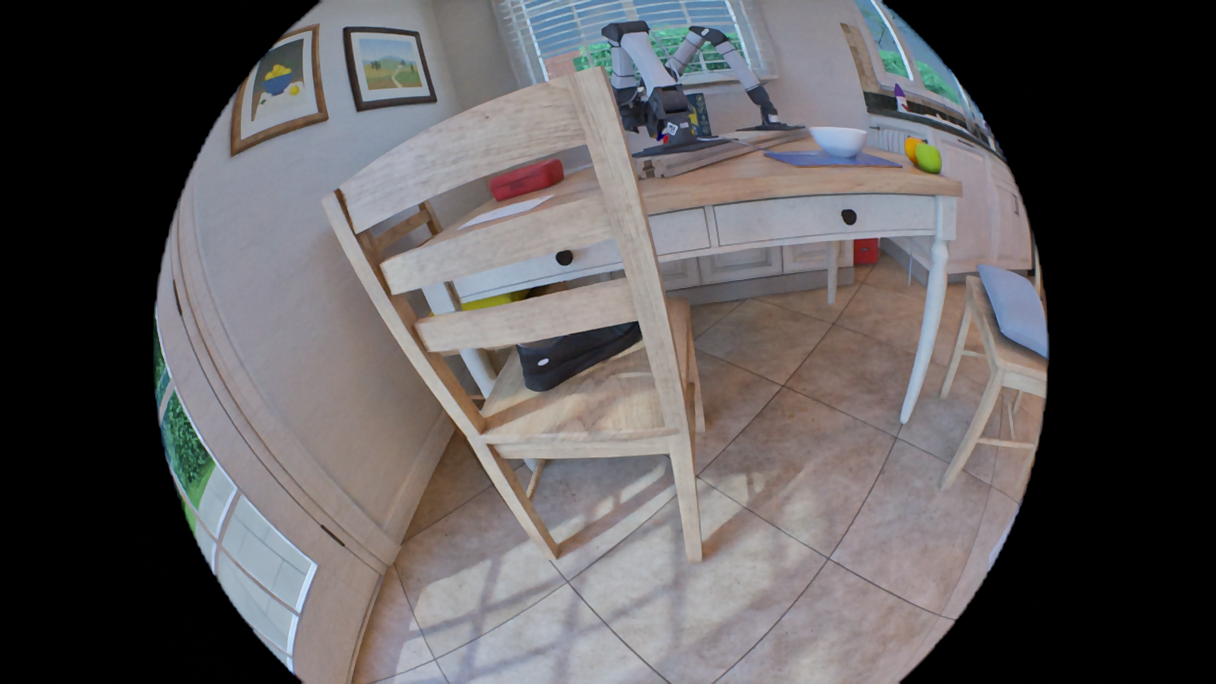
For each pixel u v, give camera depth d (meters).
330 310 0.914
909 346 1.105
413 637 0.696
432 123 1.447
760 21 1.186
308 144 0.756
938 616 0.322
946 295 1.247
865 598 0.524
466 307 1.066
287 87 0.557
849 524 0.707
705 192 0.589
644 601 0.730
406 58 1.158
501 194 1.040
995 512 0.413
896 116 1.077
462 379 1.576
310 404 0.800
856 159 0.582
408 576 0.886
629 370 0.721
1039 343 0.264
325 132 0.819
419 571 0.901
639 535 0.892
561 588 0.805
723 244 0.675
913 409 0.828
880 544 0.618
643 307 0.438
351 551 0.803
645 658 0.601
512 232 0.394
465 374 1.605
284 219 0.716
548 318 0.467
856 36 1.035
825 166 0.562
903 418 0.859
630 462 1.109
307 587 0.587
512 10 1.335
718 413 1.174
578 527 0.958
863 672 0.347
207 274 0.436
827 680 0.388
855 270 1.660
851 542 0.665
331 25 0.602
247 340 0.601
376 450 1.026
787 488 0.870
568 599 0.775
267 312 0.674
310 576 0.622
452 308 0.812
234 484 0.477
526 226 0.390
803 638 0.518
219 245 0.481
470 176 0.345
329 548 0.725
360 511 0.868
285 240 0.730
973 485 0.556
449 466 1.276
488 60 1.518
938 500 0.609
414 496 1.132
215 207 0.433
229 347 0.525
